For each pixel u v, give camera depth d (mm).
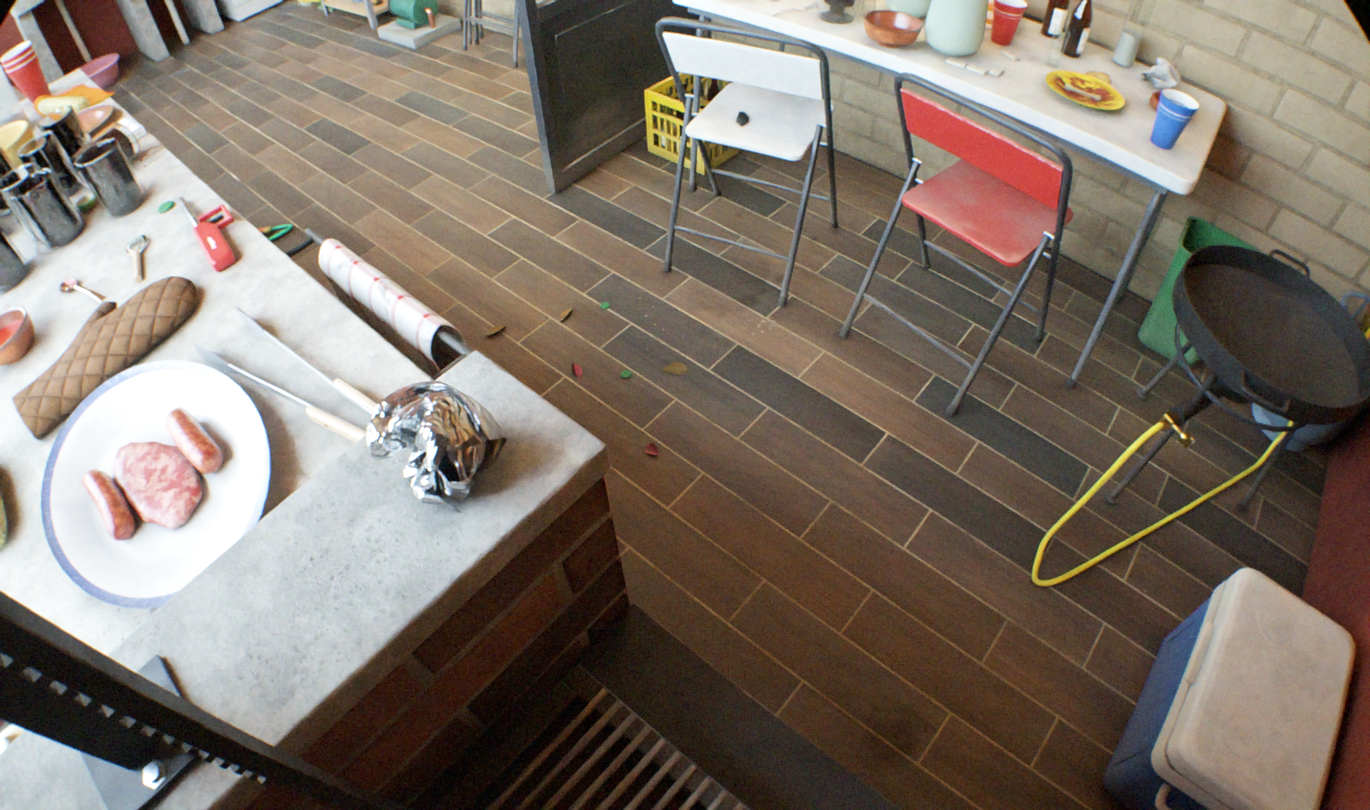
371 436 413
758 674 1430
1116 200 1968
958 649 1442
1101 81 1484
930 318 2046
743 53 1589
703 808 619
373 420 420
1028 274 1544
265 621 402
